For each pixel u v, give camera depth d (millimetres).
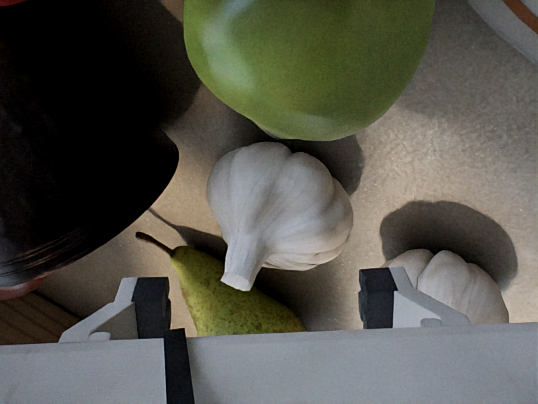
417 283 260
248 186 246
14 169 218
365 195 278
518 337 167
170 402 135
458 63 219
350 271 317
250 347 165
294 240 248
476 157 244
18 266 230
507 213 257
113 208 231
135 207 235
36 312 444
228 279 242
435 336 168
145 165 242
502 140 235
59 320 448
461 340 166
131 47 265
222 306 326
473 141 239
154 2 245
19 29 217
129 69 274
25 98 216
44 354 164
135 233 335
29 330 436
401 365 158
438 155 249
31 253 227
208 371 157
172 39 254
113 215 231
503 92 221
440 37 215
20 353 165
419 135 246
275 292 352
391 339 167
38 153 219
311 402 147
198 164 301
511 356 160
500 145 236
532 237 262
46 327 442
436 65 223
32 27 221
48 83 221
